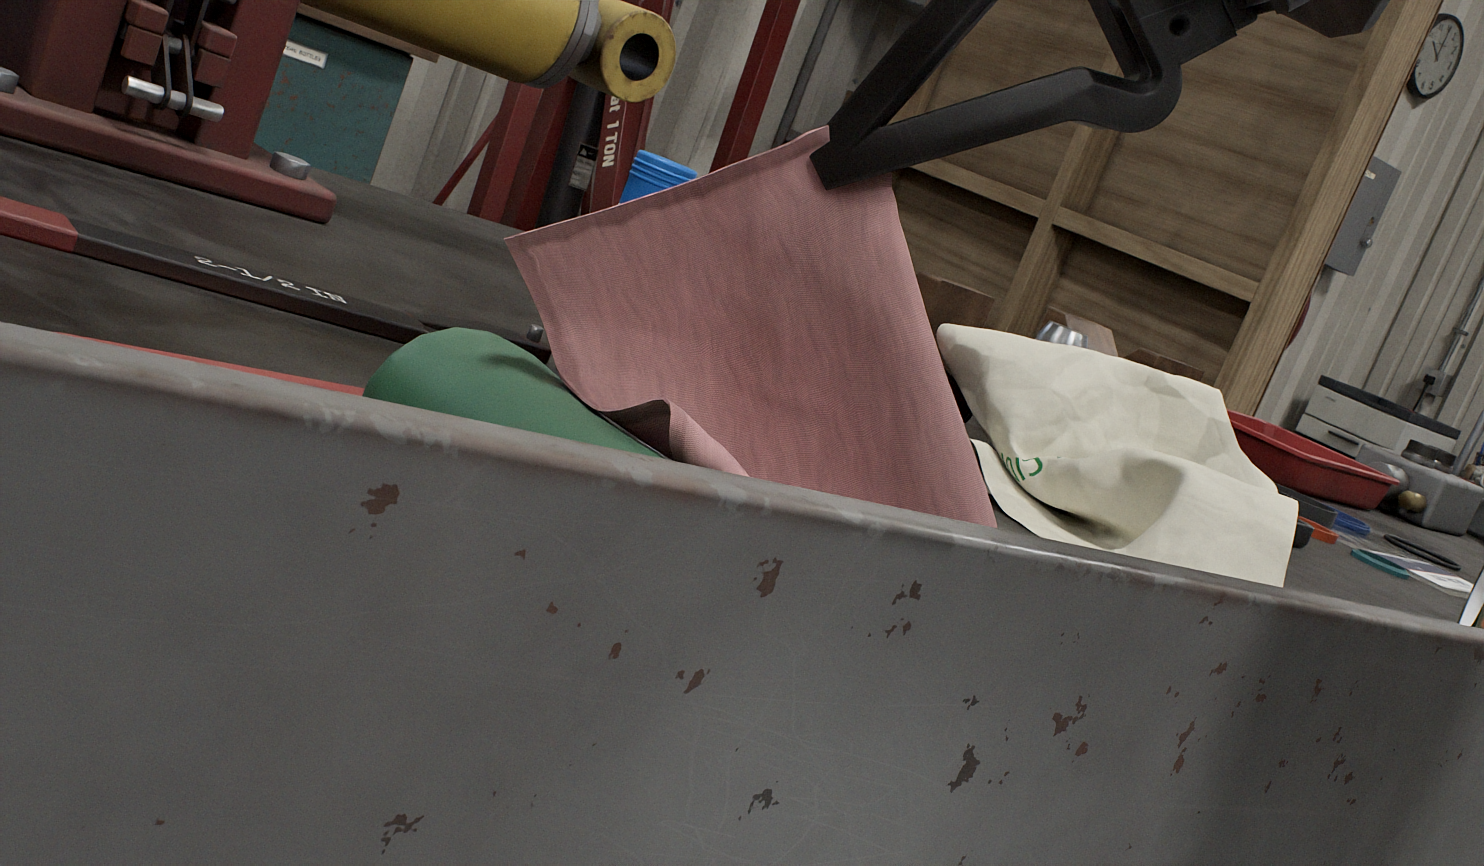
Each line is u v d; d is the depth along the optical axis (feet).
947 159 12.895
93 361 0.667
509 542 0.813
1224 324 11.004
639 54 3.257
